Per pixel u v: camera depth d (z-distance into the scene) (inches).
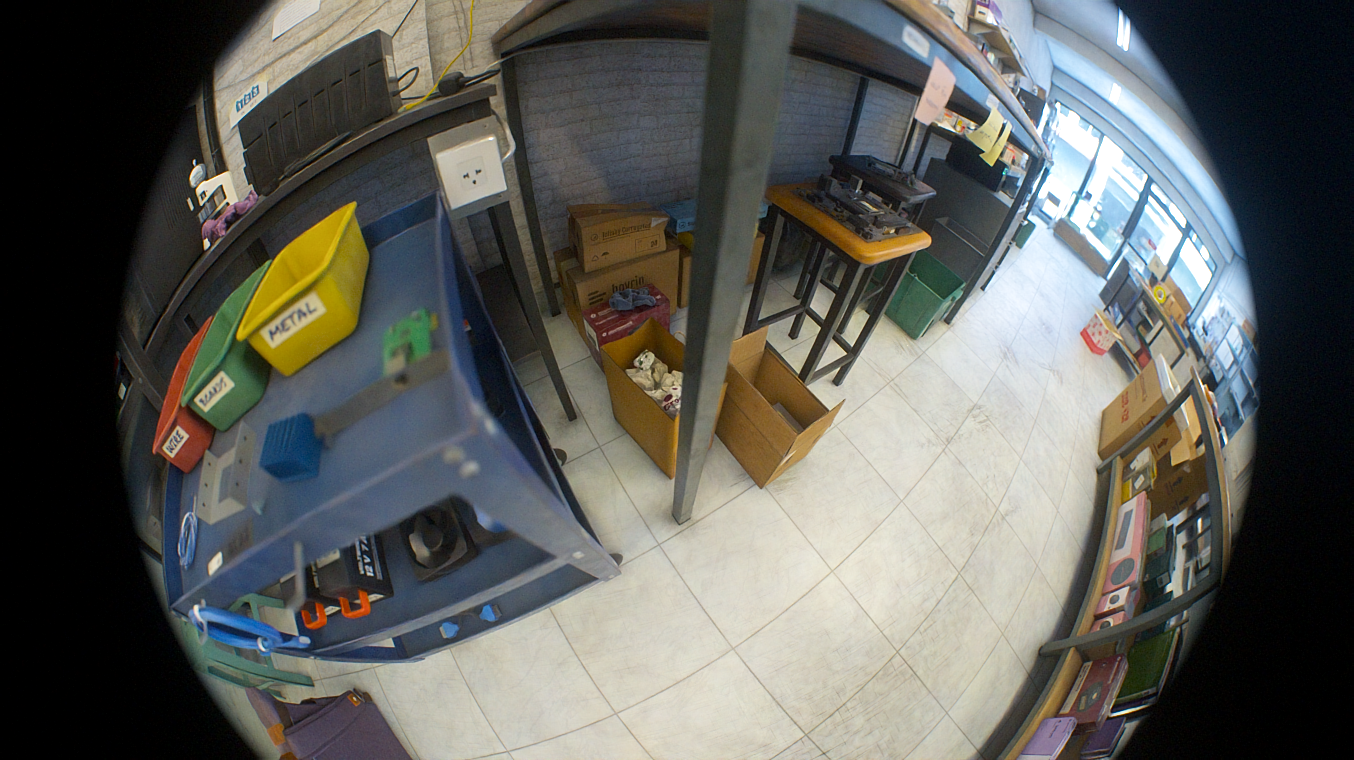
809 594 27.43
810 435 27.83
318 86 6.82
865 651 23.60
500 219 18.04
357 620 10.10
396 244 11.91
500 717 18.05
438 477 5.59
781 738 18.79
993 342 50.97
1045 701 10.58
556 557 13.39
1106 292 81.61
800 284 49.71
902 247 22.37
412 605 11.67
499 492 7.17
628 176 39.60
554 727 18.47
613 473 34.00
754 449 31.13
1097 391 46.50
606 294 38.43
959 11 30.76
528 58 22.05
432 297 9.57
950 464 35.74
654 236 36.78
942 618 24.60
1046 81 71.28
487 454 6.04
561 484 27.10
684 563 29.10
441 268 8.43
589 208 34.87
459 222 29.45
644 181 41.39
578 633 24.43
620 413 34.17
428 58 15.19
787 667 23.23
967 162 42.80
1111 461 30.06
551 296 44.13
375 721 12.16
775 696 21.53
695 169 43.95
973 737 14.20
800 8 4.39
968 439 37.99
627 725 19.50
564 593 21.88
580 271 36.20
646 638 24.73
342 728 7.28
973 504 32.35
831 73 39.50
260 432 5.71
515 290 33.32
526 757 15.83
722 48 4.97
